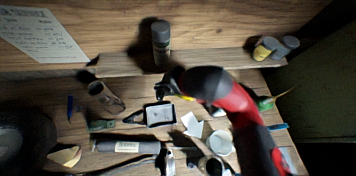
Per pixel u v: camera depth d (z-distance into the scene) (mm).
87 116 718
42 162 585
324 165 1529
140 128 710
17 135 621
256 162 278
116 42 582
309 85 727
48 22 469
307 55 727
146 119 731
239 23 561
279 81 897
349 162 1562
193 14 499
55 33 510
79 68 744
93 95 608
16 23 466
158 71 609
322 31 675
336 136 646
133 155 656
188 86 349
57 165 624
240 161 307
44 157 589
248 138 314
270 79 967
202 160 559
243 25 574
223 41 651
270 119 774
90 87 634
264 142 298
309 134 750
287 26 610
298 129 803
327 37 647
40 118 629
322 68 670
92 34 531
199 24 544
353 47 574
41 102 736
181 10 479
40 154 574
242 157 303
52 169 618
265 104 720
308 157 1549
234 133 352
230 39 644
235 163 669
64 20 468
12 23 465
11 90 754
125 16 476
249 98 373
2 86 761
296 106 801
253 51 660
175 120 730
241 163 302
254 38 656
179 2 452
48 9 431
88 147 659
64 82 790
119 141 636
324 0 517
